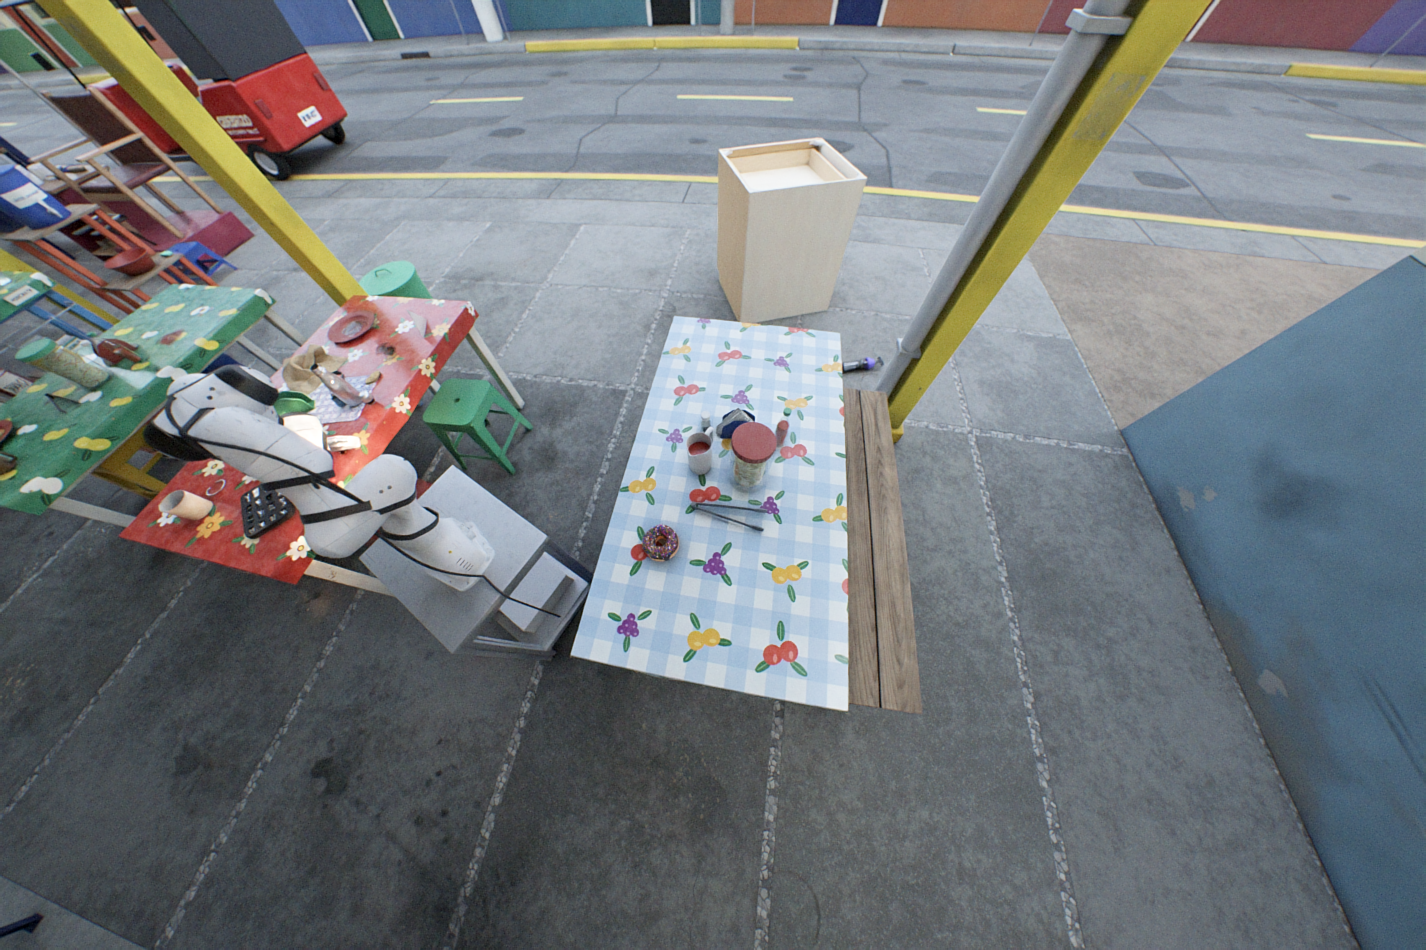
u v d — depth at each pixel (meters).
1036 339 2.457
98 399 1.460
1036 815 1.225
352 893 1.178
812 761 1.345
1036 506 1.831
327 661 1.567
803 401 1.301
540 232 3.390
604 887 1.181
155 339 1.661
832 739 1.378
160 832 1.264
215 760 1.380
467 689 1.504
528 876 1.199
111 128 2.868
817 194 1.926
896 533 1.348
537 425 2.210
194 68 3.552
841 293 2.757
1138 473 1.906
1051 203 0.992
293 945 1.112
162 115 1.192
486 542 1.081
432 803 1.307
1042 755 1.315
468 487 1.189
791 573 1.000
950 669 1.480
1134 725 1.341
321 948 1.109
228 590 1.743
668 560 1.015
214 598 1.723
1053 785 1.265
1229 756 1.272
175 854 1.231
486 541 1.085
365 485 0.766
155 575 1.792
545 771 1.354
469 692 1.498
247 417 0.650
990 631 1.545
